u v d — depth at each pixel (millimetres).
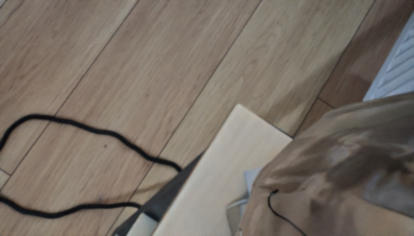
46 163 1227
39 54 1267
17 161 1218
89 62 1283
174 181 573
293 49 1373
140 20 1321
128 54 1301
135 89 1290
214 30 1347
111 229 1226
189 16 1343
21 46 1263
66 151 1239
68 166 1234
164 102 1296
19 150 1223
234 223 359
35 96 1249
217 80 1327
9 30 1265
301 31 1385
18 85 1247
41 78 1258
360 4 1426
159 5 1335
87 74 1277
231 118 385
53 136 1240
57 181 1225
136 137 1271
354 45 1403
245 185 378
